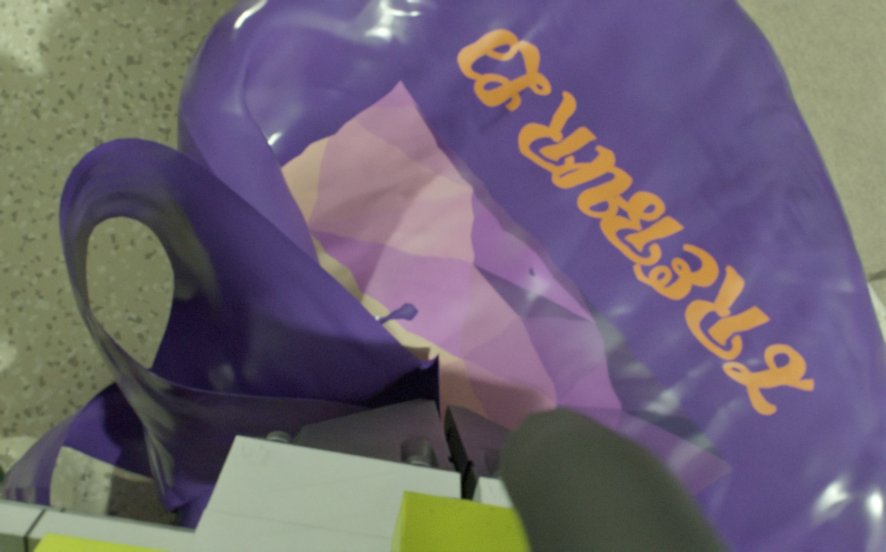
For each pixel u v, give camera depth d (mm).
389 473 136
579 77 236
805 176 238
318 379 197
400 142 234
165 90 286
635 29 240
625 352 217
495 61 235
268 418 195
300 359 196
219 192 190
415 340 216
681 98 238
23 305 279
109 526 123
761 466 217
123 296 280
